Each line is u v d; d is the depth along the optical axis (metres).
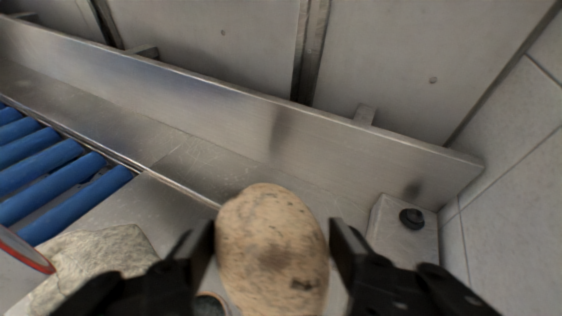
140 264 0.348
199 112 0.543
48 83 0.781
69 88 0.765
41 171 0.548
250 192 0.127
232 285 0.108
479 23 0.354
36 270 0.228
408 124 0.502
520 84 0.333
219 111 0.506
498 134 0.338
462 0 0.347
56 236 0.404
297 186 0.506
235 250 0.108
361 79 0.489
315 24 0.456
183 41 0.654
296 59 0.502
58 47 0.663
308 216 0.123
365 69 0.473
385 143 0.366
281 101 0.420
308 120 0.408
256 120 0.470
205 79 0.469
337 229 0.112
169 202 0.471
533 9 0.320
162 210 0.456
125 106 0.697
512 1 0.325
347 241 0.101
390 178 0.404
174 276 0.078
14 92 0.724
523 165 0.268
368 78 0.481
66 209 0.450
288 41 0.511
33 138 0.598
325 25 0.437
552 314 0.180
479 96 0.411
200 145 0.589
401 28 0.402
